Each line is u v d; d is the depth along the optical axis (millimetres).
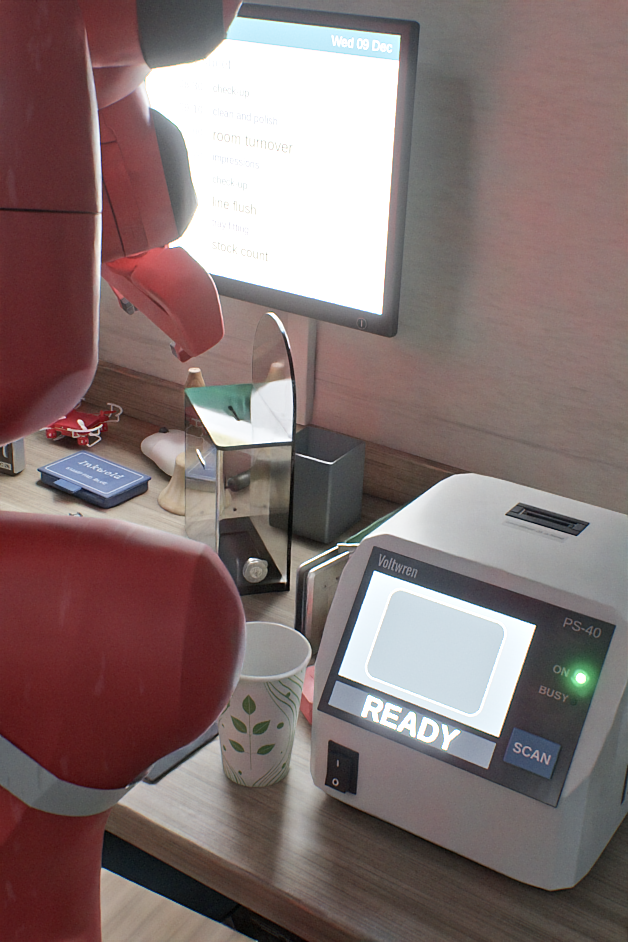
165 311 1155
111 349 1674
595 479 1329
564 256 1268
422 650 919
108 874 928
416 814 928
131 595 555
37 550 566
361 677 935
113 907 899
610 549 945
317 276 1329
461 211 1317
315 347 1481
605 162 1214
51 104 525
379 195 1255
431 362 1397
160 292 1121
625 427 1290
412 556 942
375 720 922
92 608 550
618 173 1210
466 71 1264
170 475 1499
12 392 536
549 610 887
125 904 902
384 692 925
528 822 875
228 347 1557
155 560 569
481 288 1332
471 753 887
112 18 593
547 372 1320
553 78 1216
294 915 897
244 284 1388
